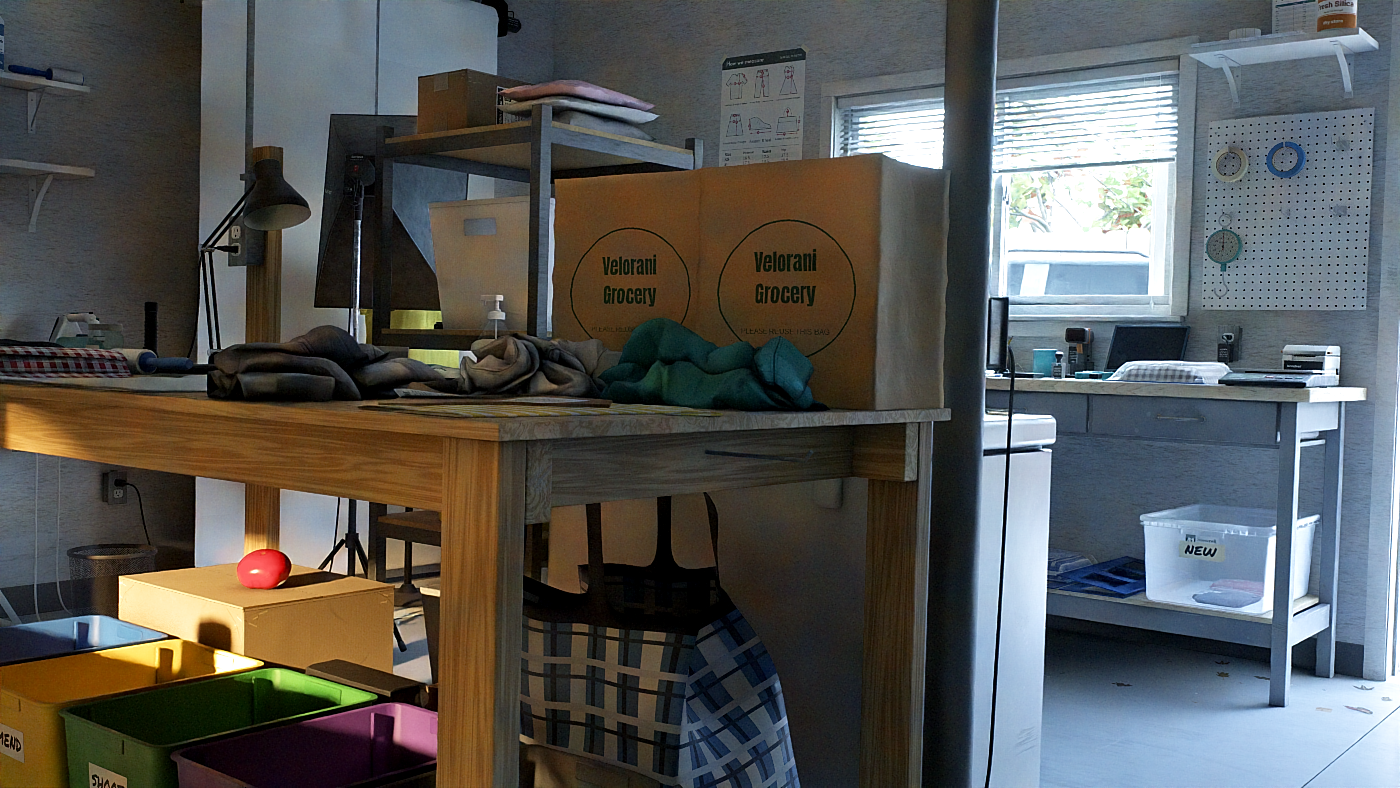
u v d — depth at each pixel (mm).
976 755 2388
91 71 4666
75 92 4511
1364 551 4163
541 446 1398
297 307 4942
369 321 4853
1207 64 4379
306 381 1665
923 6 5121
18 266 4503
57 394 1903
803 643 2348
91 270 4696
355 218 4256
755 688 2009
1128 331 4532
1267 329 4338
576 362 1997
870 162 1884
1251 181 4342
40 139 4541
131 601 2745
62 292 4621
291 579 2795
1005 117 4993
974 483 2097
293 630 2574
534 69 6289
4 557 4508
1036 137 4862
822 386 1945
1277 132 4290
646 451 1662
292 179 4903
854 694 2282
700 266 2078
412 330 2986
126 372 2391
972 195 2076
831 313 1939
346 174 4337
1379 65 4122
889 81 5201
